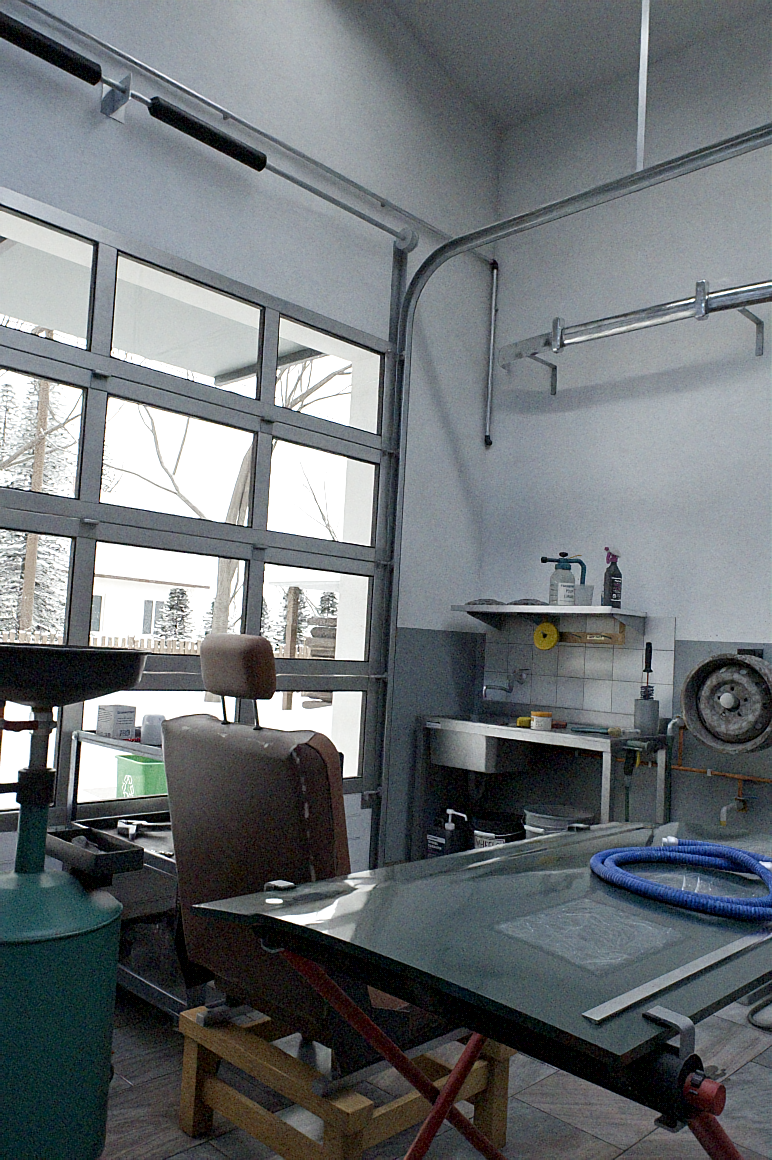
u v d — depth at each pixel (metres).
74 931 1.676
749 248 3.859
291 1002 1.872
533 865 1.403
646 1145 2.216
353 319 4.096
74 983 1.670
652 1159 2.155
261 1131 1.997
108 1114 2.227
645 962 1.016
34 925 1.649
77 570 3.073
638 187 3.406
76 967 1.673
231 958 2.014
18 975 1.612
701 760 3.814
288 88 3.831
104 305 3.155
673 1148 2.209
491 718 4.464
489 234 3.940
